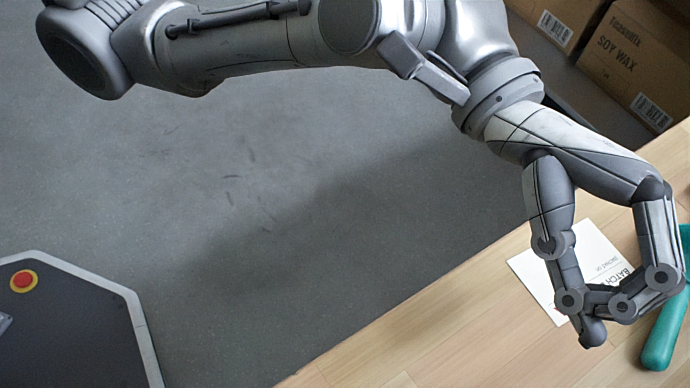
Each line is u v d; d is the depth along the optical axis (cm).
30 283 111.9
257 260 151.3
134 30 51.4
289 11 39.2
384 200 167.2
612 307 35.1
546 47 179.3
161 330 137.8
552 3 174.2
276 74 188.4
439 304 49.7
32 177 155.3
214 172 164.3
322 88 187.9
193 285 145.1
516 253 53.6
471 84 39.6
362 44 35.8
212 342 137.9
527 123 37.5
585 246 54.9
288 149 172.4
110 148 163.8
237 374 134.7
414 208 167.2
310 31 39.0
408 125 184.3
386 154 176.6
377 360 46.2
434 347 47.5
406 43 35.0
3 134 161.4
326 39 37.5
